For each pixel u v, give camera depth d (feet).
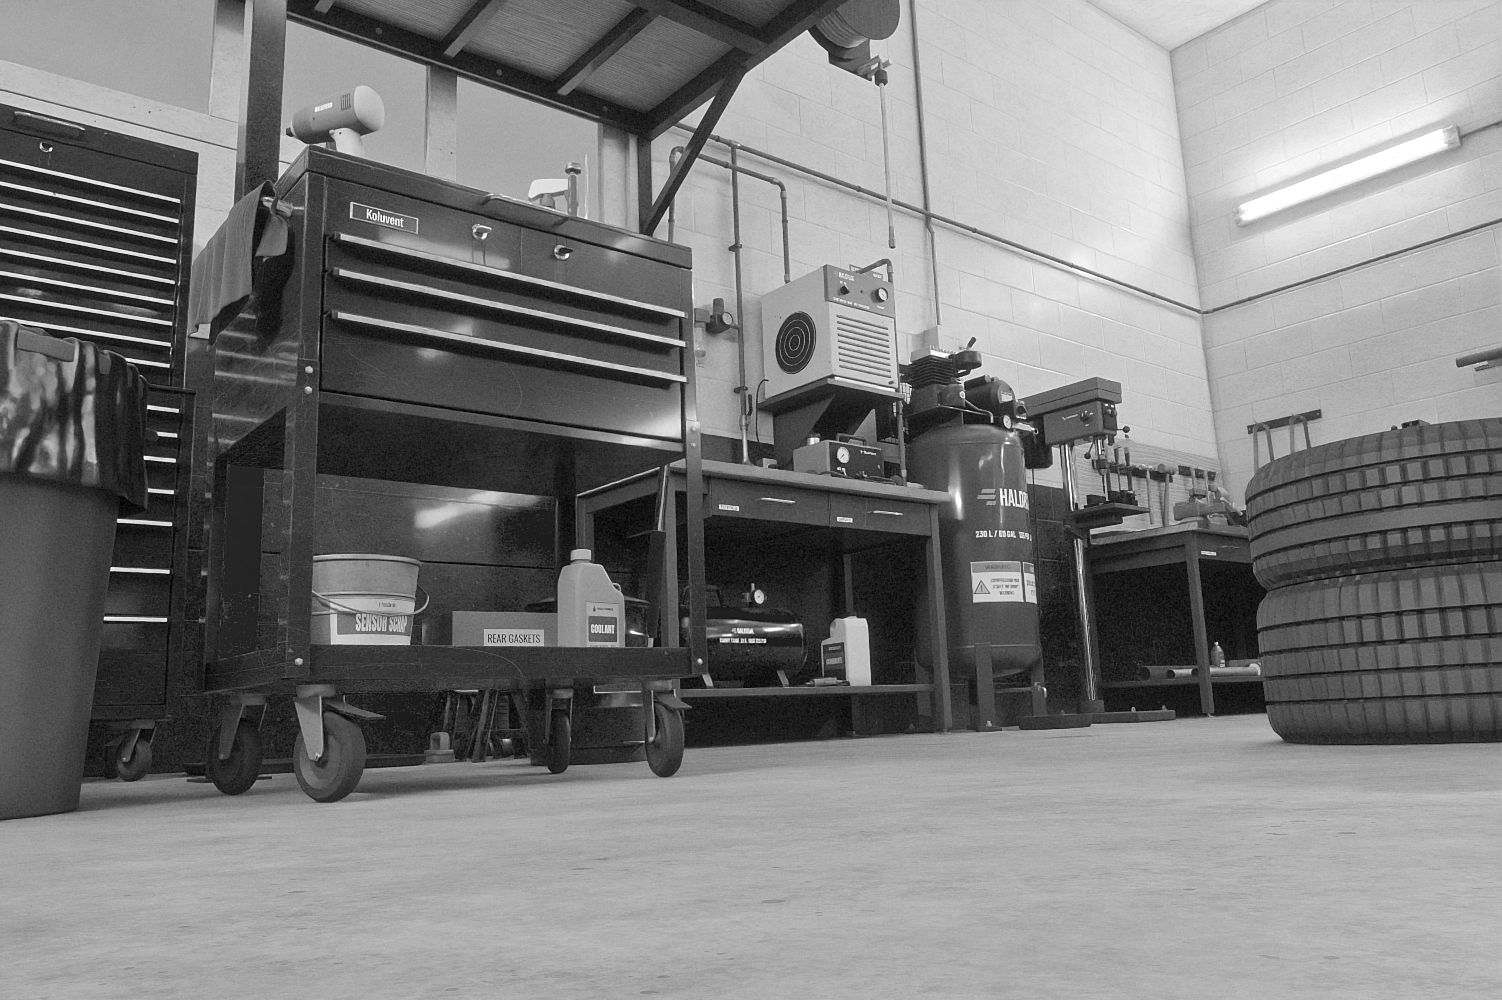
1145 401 21.393
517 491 7.573
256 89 8.955
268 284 5.825
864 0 13.005
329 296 5.469
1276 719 7.152
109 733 9.905
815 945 1.549
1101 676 19.058
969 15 19.898
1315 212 21.656
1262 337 22.272
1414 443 6.403
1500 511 6.169
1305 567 6.888
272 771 9.133
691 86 13.904
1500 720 6.002
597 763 8.655
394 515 11.891
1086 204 21.258
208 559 6.238
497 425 5.933
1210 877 1.981
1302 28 22.154
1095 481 19.778
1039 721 14.230
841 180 16.793
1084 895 1.857
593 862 2.572
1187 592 21.201
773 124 16.319
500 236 6.127
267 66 9.043
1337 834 2.490
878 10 13.137
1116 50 22.987
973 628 14.780
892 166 17.849
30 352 4.827
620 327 6.413
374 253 5.652
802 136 16.661
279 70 9.101
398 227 5.752
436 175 12.869
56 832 3.942
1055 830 2.833
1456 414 19.432
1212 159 23.433
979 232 18.731
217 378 6.466
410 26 12.603
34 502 4.847
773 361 15.139
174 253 9.342
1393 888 1.780
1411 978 1.221
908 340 17.383
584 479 7.286
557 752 7.183
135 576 8.554
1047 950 1.453
